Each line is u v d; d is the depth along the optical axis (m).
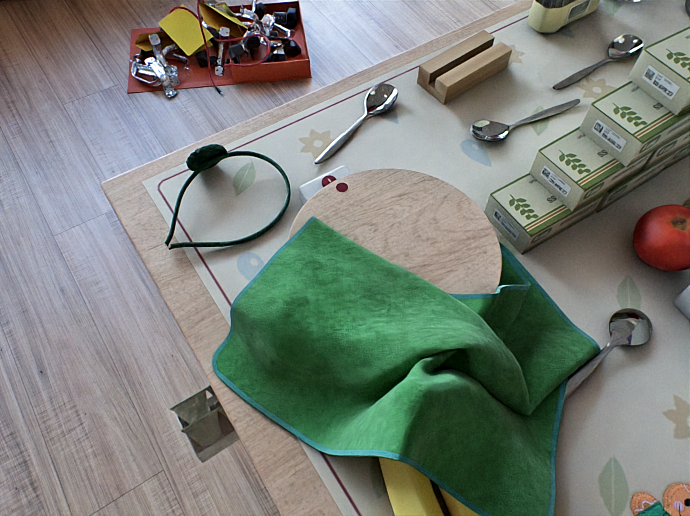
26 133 1.737
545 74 0.738
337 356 0.477
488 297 0.495
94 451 1.238
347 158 0.658
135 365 1.343
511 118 0.695
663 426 0.496
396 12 2.082
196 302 0.555
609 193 0.592
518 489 0.426
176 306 0.553
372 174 0.585
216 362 0.520
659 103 0.555
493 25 0.792
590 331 0.543
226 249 0.588
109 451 1.239
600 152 0.569
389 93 0.707
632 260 0.587
